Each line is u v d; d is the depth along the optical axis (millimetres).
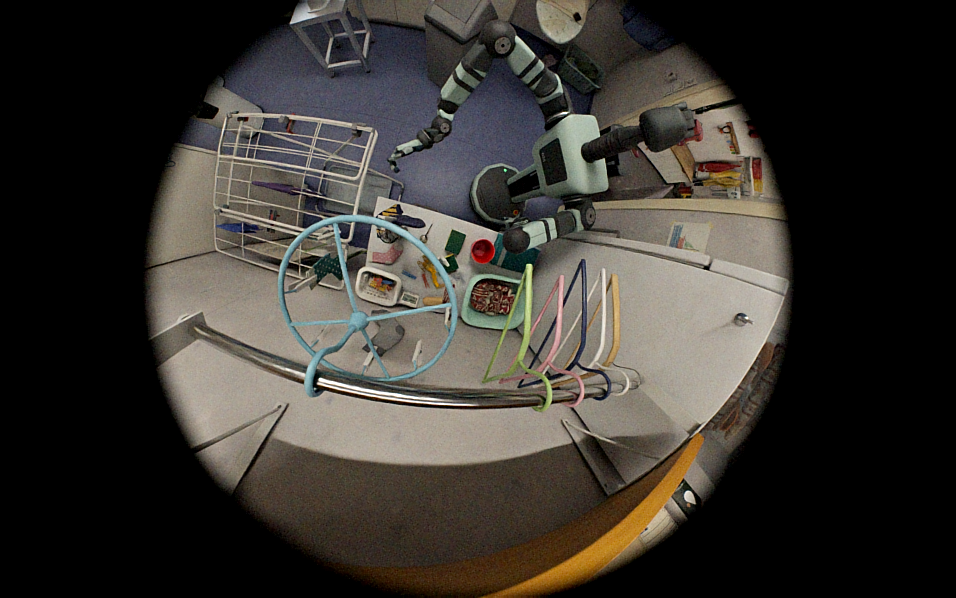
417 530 140
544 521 173
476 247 790
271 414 198
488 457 298
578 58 1006
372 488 181
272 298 493
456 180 1444
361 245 1473
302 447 188
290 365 114
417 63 991
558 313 290
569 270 671
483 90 1182
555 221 497
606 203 1107
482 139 1352
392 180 1343
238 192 579
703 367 190
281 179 878
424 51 950
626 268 431
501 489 233
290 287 227
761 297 110
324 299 639
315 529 87
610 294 469
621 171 437
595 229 611
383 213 669
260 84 660
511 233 492
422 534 136
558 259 753
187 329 70
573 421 434
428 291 828
